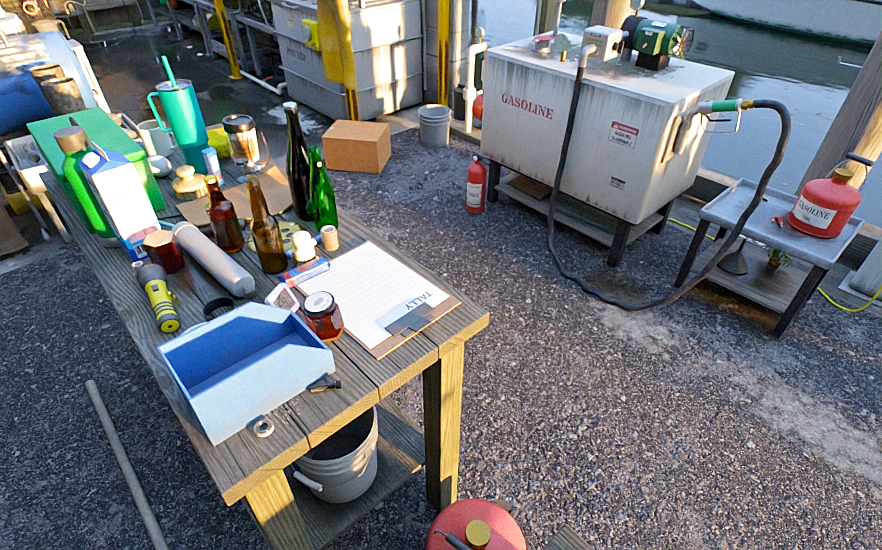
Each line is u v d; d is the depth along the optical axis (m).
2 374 1.957
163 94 1.320
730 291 2.322
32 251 2.594
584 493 1.574
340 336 0.963
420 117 3.446
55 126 1.342
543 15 3.075
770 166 1.753
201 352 0.842
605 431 1.748
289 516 0.943
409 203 2.955
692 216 2.830
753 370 1.959
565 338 2.097
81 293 2.333
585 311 2.225
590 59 2.303
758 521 1.504
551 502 1.552
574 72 2.158
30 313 2.228
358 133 3.177
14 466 1.653
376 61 3.652
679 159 2.195
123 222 1.088
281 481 0.871
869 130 2.334
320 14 3.089
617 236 2.369
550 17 3.094
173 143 1.654
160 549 1.420
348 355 0.926
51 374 1.956
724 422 1.775
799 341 2.078
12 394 1.882
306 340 0.936
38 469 1.645
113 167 1.026
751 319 2.177
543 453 1.683
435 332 0.971
